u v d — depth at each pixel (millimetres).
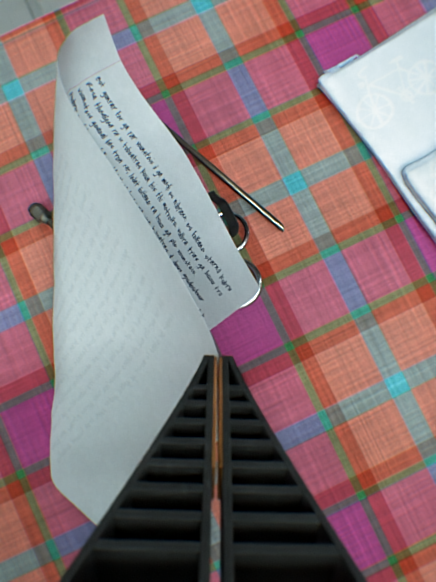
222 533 113
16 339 325
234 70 343
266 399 317
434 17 331
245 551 106
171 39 346
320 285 325
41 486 314
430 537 306
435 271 324
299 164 334
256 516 115
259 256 328
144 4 350
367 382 317
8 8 353
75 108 287
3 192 337
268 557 107
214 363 172
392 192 331
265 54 343
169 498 122
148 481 131
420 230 327
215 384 161
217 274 278
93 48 284
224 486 122
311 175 333
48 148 339
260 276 306
